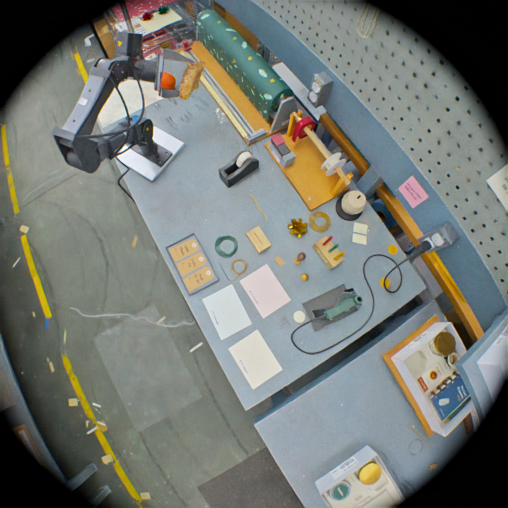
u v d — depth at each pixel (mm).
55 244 1807
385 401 749
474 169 490
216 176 926
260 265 850
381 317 810
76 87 2176
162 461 1478
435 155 567
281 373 772
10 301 1706
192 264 846
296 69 850
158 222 885
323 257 833
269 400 1570
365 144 766
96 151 665
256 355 783
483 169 468
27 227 1840
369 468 646
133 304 1708
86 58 2280
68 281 1743
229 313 812
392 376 766
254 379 767
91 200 1888
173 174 929
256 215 891
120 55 603
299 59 805
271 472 1460
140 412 1548
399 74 530
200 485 1443
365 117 705
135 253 1790
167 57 651
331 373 785
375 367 774
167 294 1724
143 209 897
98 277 1750
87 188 1913
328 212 894
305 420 739
